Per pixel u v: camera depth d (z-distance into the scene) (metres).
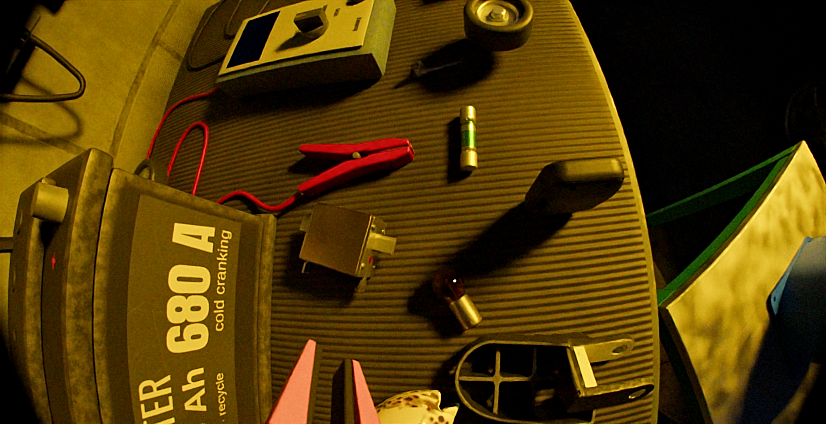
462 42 0.248
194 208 0.155
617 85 1.068
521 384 0.175
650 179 0.955
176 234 0.140
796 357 0.127
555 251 0.192
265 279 0.218
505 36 0.195
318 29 0.221
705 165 0.910
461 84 0.237
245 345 0.188
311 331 0.211
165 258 0.131
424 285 0.204
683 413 0.709
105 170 0.093
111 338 0.090
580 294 0.181
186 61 0.347
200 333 0.149
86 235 0.083
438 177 0.221
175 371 0.124
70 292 0.071
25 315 0.063
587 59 0.221
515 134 0.217
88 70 0.209
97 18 0.202
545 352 0.177
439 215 0.214
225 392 0.158
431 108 0.236
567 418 0.143
